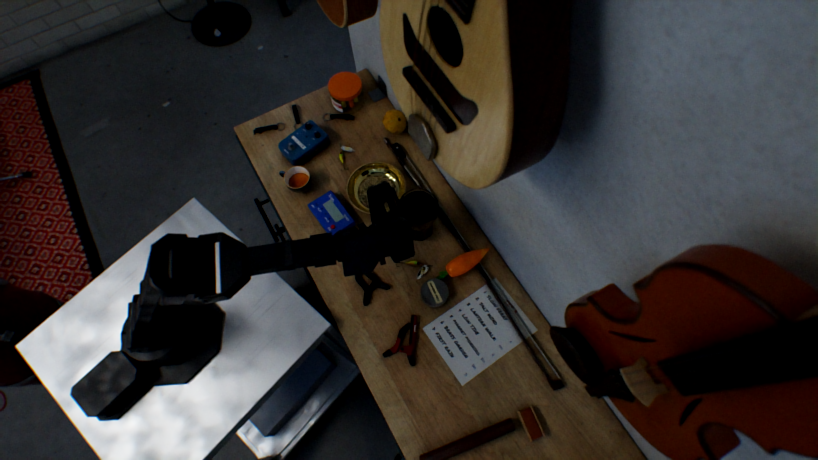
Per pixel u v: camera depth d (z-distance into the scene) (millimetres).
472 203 1079
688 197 474
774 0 316
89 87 2397
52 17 2330
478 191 1003
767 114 360
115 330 988
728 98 382
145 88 2389
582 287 787
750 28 339
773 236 409
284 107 1267
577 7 480
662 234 537
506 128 451
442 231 1109
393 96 1224
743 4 335
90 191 2148
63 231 2061
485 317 1022
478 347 996
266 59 2456
